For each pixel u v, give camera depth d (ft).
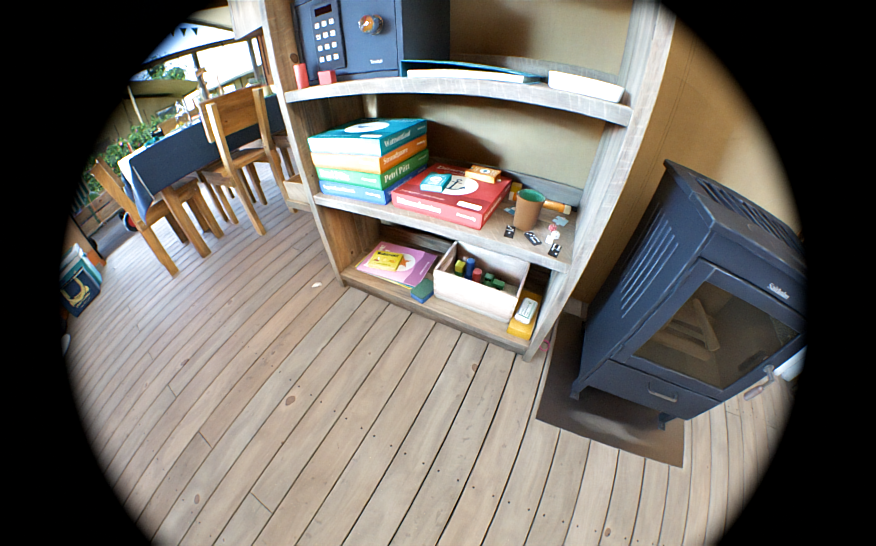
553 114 2.027
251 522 1.680
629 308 1.755
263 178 7.124
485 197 2.117
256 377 2.730
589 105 1.026
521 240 1.966
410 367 2.875
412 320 3.315
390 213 2.258
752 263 0.857
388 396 2.643
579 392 2.596
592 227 1.484
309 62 1.639
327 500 1.924
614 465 2.038
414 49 1.439
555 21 1.402
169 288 3.803
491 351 3.000
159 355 2.823
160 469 1.802
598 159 1.756
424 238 3.729
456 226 2.091
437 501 1.959
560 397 2.574
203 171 3.998
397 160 2.225
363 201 2.424
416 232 4.051
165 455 1.928
